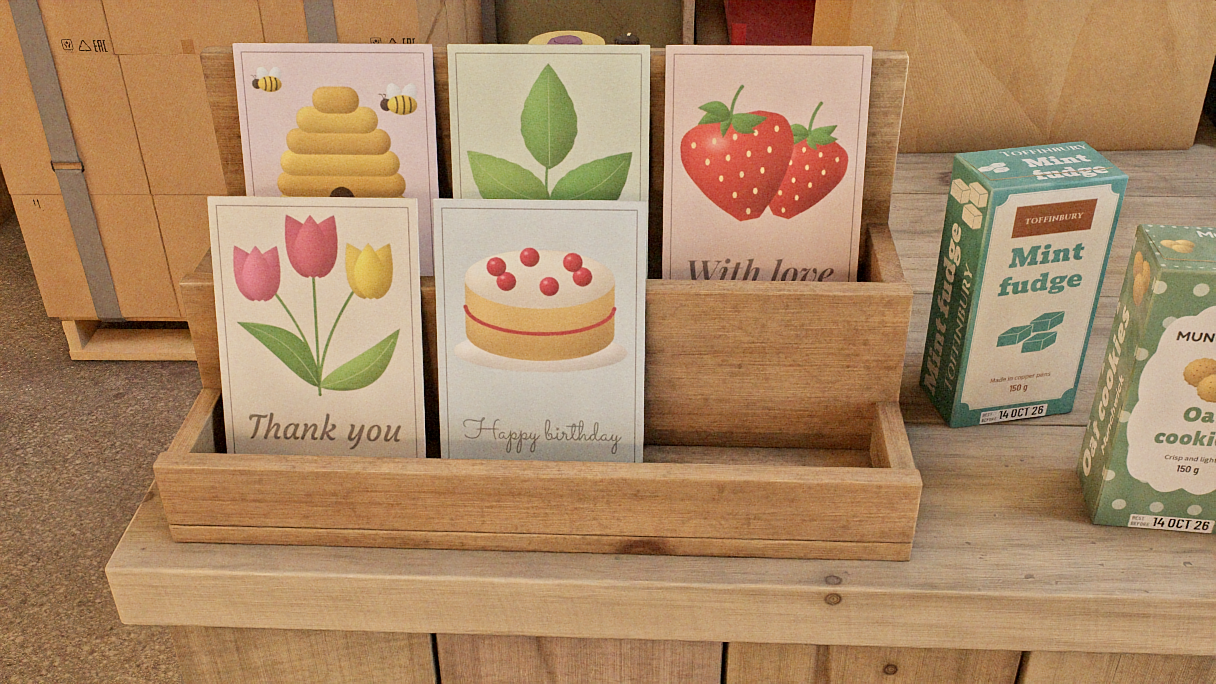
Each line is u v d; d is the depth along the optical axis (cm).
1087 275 65.2
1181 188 94.3
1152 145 99.7
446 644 65.9
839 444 65.7
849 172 64.4
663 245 66.2
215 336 64.0
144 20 202.5
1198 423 58.3
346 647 66.5
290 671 67.8
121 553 61.7
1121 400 58.7
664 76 63.9
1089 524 62.5
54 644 179.7
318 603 61.3
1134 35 94.6
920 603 59.1
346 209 60.7
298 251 61.3
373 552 61.5
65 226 224.1
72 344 240.5
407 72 64.0
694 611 60.2
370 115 64.8
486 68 63.7
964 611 59.3
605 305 61.2
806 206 65.1
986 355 66.8
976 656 64.4
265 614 61.9
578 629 61.3
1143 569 59.7
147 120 212.1
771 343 62.4
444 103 65.3
